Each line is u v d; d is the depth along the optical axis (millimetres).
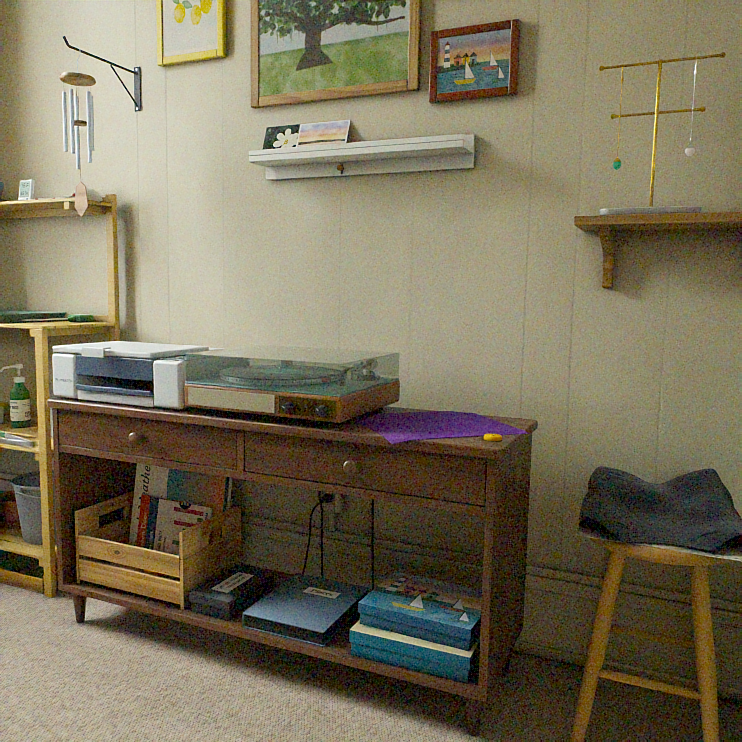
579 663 1729
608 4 1573
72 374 1792
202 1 1999
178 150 2103
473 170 1738
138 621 1924
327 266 1933
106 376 1747
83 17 2204
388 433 1448
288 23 1893
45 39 2278
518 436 1459
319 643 1576
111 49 2170
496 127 1704
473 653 1445
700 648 1320
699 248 1546
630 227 1513
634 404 1635
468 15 1705
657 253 1582
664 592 1638
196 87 2054
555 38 1627
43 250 2376
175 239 2140
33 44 2302
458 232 1769
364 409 1578
